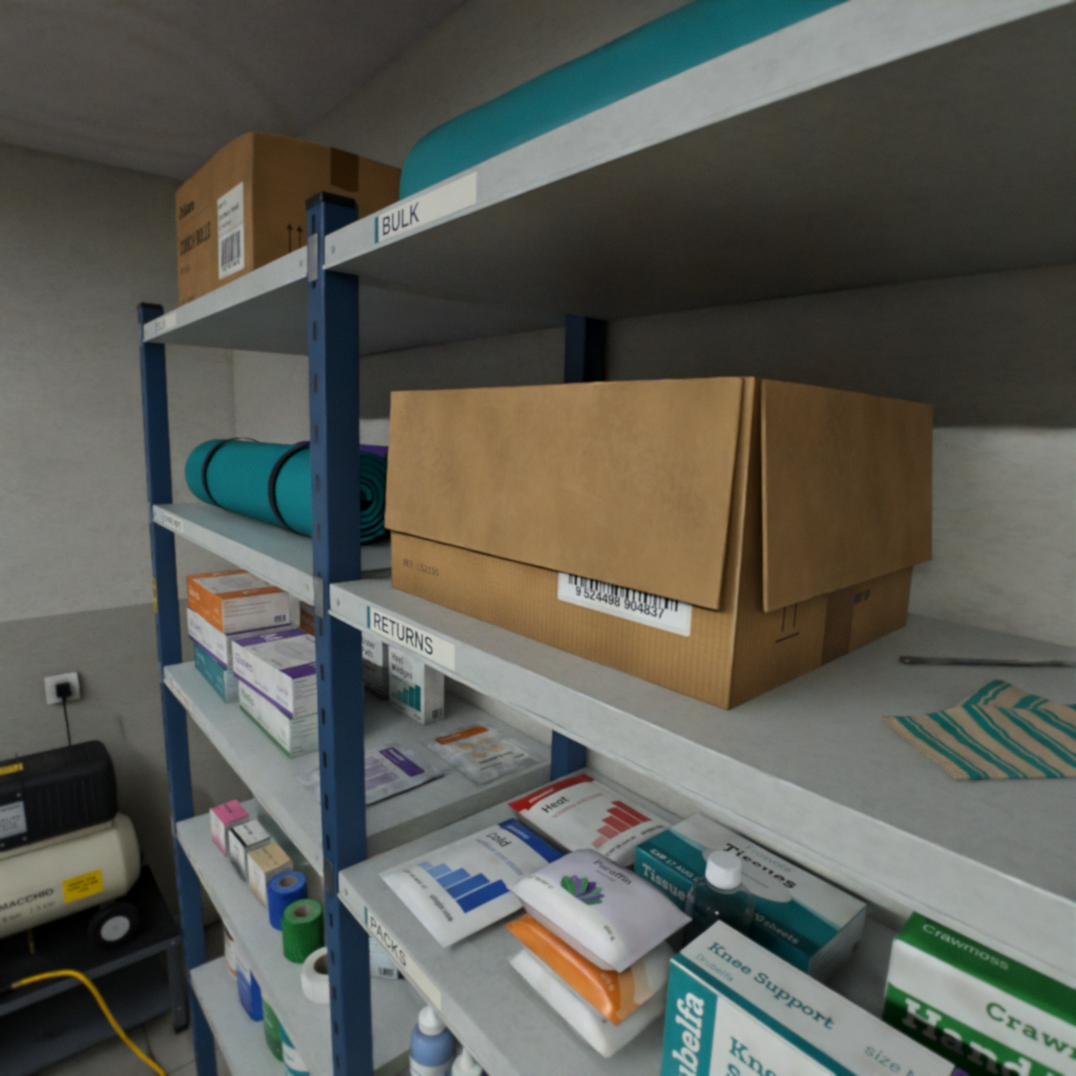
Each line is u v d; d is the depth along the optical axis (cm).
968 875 26.5
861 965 63.9
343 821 75.9
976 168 35.8
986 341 59.6
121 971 199.6
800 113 30.8
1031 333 56.9
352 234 60.8
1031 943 24.9
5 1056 168.3
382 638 62.3
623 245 54.5
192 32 120.3
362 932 79.7
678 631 43.1
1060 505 56.5
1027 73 26.1
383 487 92.5
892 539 51.7
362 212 108.3
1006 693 41.8
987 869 26.0
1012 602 59.8
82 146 171.9
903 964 49.3
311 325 68.6
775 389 38.7
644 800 93.4
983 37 23.9
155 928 187.0
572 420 47.8
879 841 29.2
